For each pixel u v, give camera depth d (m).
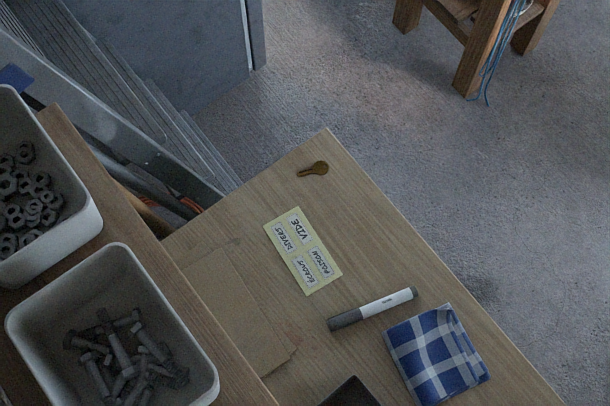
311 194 1.094
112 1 1.518
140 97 1.412
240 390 0.523
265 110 2.154
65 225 0.503
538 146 2.132
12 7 1.211
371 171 2.093
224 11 1.806
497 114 2.165
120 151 1.063
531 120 2.161
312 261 1.056
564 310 1.963
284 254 1.059
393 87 2.190
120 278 0.541
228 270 1.042
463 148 2.124
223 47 1.932
